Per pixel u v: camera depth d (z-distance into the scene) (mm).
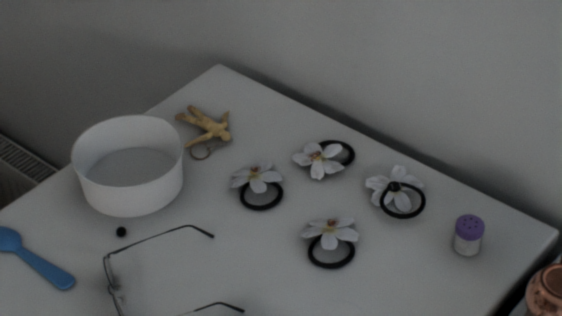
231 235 1258
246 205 1293
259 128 1420
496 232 1252
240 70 1600
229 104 1465
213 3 1553
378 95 1412
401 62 1345
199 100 1474
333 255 1228
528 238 1243
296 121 1430
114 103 1934
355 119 1474
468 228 1197
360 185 1324
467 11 1223
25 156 2231
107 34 1813
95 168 1353
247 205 1292
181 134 1414
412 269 1207
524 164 1297
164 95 1796
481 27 1222
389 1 1300
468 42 1248
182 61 1698
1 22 2063
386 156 1367
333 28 1399
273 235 1256
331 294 1180
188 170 1355
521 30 1184
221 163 1364
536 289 1035
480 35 1229
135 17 1722
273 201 1294
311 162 1342
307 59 1474
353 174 1341
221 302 1135
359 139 1396
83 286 1200
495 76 1249
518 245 1234
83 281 1206
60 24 1907
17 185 2229
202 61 1658
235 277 1204
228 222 1276
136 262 1227
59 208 1304
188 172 1352
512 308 1234
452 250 1230
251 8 1497
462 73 1283
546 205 1311
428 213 1280
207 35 1609
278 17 1466
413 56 1324
